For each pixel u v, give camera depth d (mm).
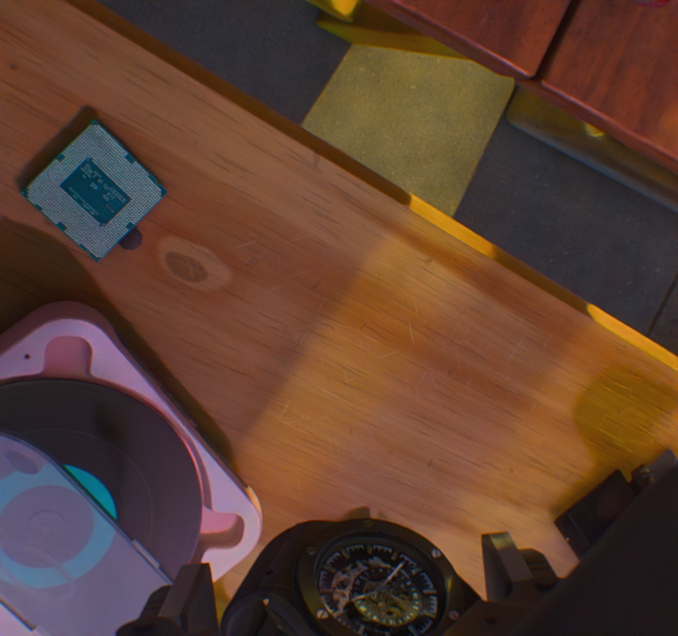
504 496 466
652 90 472
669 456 489
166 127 361
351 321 410
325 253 397
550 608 63
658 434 486
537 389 453
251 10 908
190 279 381
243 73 923
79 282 367
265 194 381
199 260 380
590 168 1081
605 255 1123
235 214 380
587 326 452
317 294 401
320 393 416
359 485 436
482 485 459
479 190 1043
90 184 354
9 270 357
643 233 1131
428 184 1021
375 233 402
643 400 476
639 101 471
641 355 467
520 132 1039
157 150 362
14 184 349
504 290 431
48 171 347
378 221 401
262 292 393
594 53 455
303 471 425
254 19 911
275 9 915
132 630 204
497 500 465
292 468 422
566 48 450
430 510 454
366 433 429
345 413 423
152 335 383
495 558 226
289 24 923
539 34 443
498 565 222
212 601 246
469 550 468
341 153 392
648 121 476
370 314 412
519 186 1058
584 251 1111
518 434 457
